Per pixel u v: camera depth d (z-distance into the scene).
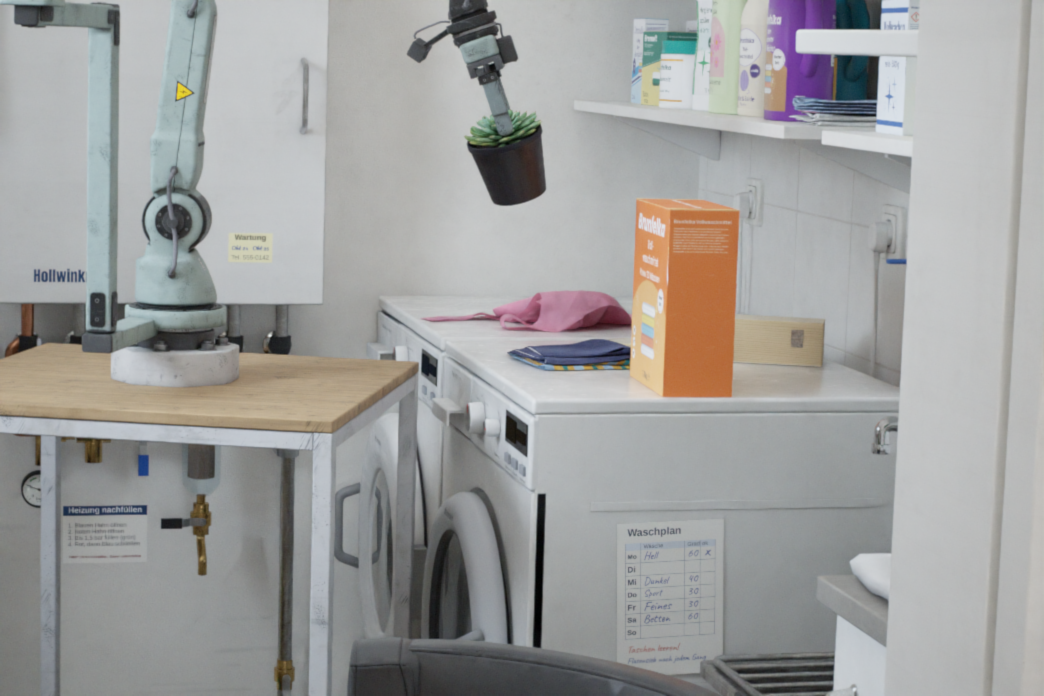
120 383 3.161
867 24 3.449
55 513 3.554
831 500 3.173
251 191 3.992
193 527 4.131
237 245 3.999
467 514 3.309
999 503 1.382
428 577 3.547
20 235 3.916
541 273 4.348
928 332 1.473
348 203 4.250
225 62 3.953
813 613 3.190
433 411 3.583
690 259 3.095
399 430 3.460
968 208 1.413
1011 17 1.354
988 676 1.395
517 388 3.161
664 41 3.896
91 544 4.227
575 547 3.102
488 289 4.330
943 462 1.450
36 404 2.961
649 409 3.099
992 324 1.380
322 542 2.926
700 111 3.767
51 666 3.585
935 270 1.462
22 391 3.064
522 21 4.277
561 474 3.084
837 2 3.487
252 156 3.985
